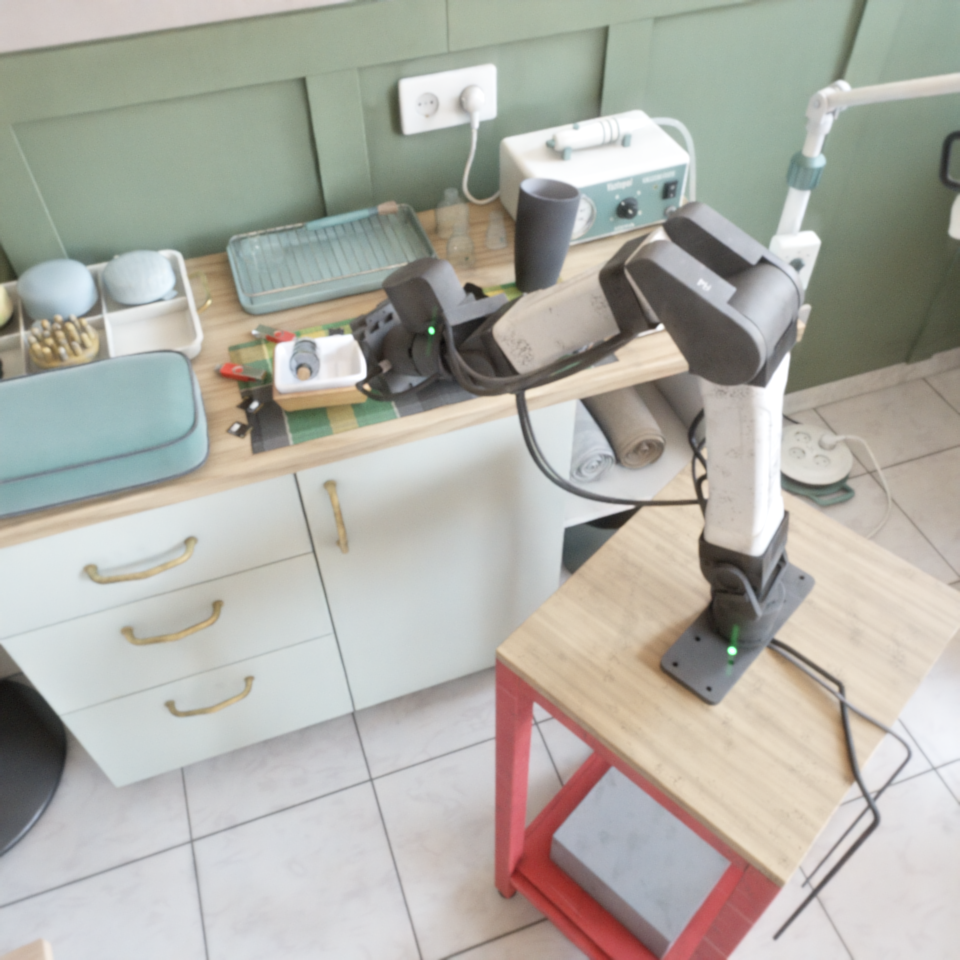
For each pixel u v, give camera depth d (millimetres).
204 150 1307
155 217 1355
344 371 1169
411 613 1483
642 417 1533
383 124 1371
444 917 1497
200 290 1328
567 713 886
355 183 1415
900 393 2310
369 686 1610
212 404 1167
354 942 1475
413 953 1462
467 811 1613
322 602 1376
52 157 1244
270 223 1426
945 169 1214
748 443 734
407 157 1424
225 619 1325
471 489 1299
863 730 859
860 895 1512
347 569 1337
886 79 1635
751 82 1541
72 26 1139
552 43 1369
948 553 1974
